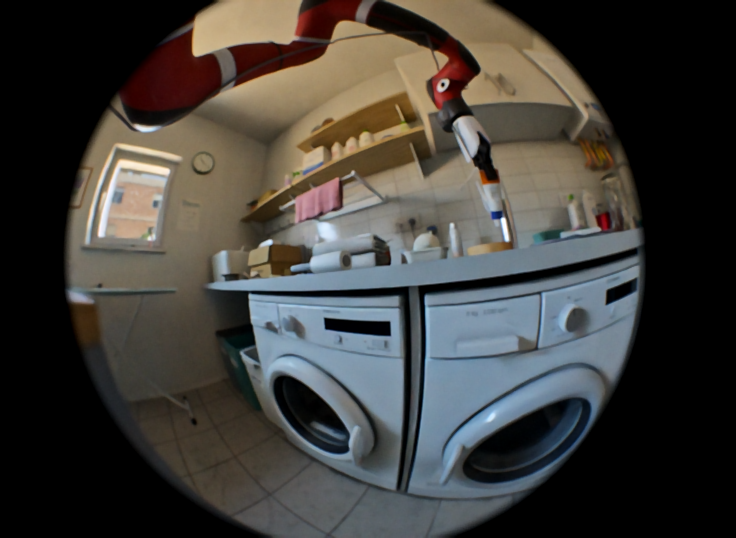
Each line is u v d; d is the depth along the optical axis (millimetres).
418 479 214
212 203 1208
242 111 1113
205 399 687
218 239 1266
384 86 950
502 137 543
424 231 836
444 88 260
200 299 1054
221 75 121
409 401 333
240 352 737
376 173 980
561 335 131
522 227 566
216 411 614
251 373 699
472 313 232
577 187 329
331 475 347
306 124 1390
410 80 540
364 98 1046
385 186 950
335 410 316
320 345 403
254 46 117
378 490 255
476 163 327
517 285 195
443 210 784
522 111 324
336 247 546
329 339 377
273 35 421
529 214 540
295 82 970
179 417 388
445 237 780
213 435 404
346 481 314
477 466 151
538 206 506
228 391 881
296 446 513
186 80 72
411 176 869
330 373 393
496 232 643
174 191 855
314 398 621
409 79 542
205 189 1132
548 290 161
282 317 439
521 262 174
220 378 1013
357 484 296
